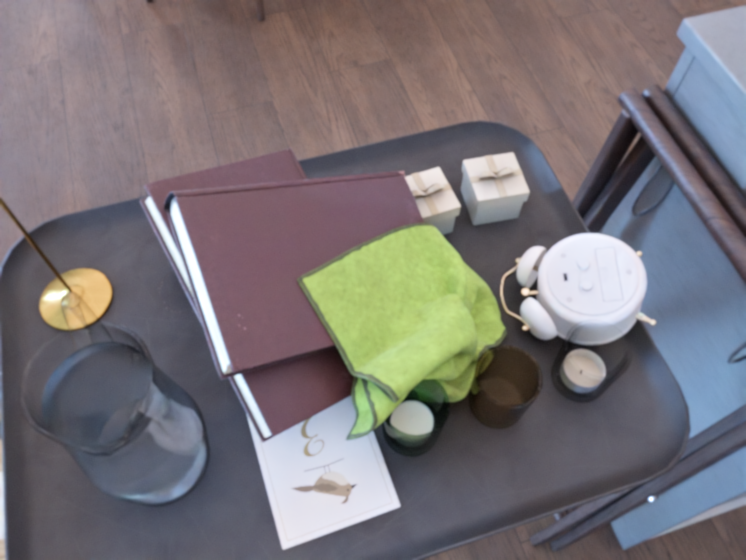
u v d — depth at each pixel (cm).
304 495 57.2
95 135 181.4
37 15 207.0
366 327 55.8
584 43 202.4
